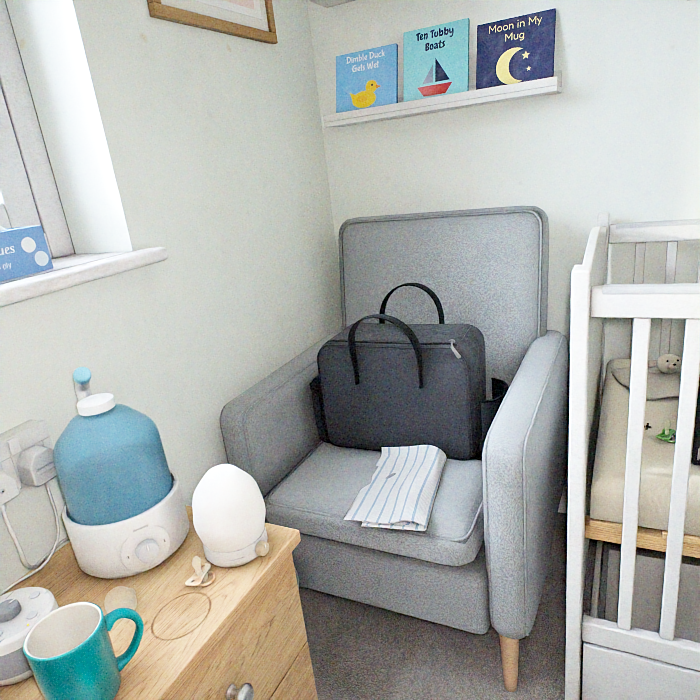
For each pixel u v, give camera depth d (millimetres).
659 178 1312
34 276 851
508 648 1124
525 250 1348
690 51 1208
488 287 1390
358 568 1174
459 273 1418
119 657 649
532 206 1345
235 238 1298
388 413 1256
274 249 1442
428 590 1109
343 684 1232
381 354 1211
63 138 1012
